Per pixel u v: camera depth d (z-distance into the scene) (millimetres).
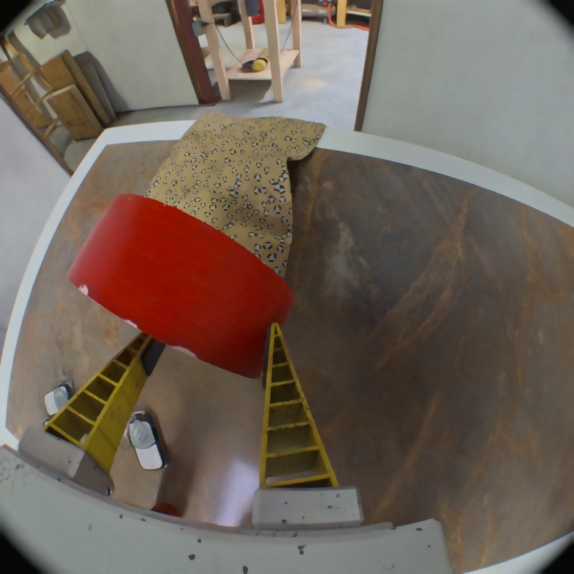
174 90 1527
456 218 301
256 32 2195
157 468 210
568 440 188
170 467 220
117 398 79
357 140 352
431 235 294
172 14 954
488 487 190
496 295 265
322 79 1714
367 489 207
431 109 354
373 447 222
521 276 271
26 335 272
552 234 290
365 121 426
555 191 372
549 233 291
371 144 349
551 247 283
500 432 212
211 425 236
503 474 193
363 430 229
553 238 288
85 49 1072
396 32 249
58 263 308
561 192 364
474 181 325
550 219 299
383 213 306
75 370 255
